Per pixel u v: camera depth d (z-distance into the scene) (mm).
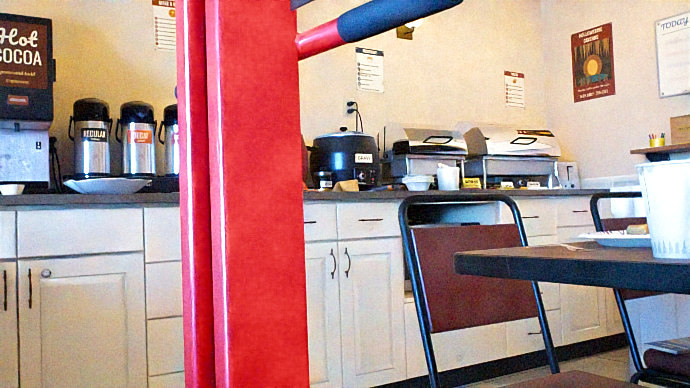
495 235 1357
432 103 3562
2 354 1773
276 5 414
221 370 379
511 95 3911
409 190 2709
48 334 1841
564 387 1155
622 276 667
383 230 2512
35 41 2019
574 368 3011
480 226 1346
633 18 3528
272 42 410
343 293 2395
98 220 1933
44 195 1828
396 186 2600
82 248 1904
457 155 3153
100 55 2602
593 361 3133
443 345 2646
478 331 2758
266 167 401
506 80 3895
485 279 1303
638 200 1971
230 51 387
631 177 3536
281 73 413
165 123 2545
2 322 1777
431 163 3021
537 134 3376
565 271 733
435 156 3011
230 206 381
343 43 401
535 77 4046
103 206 1963
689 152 3257
